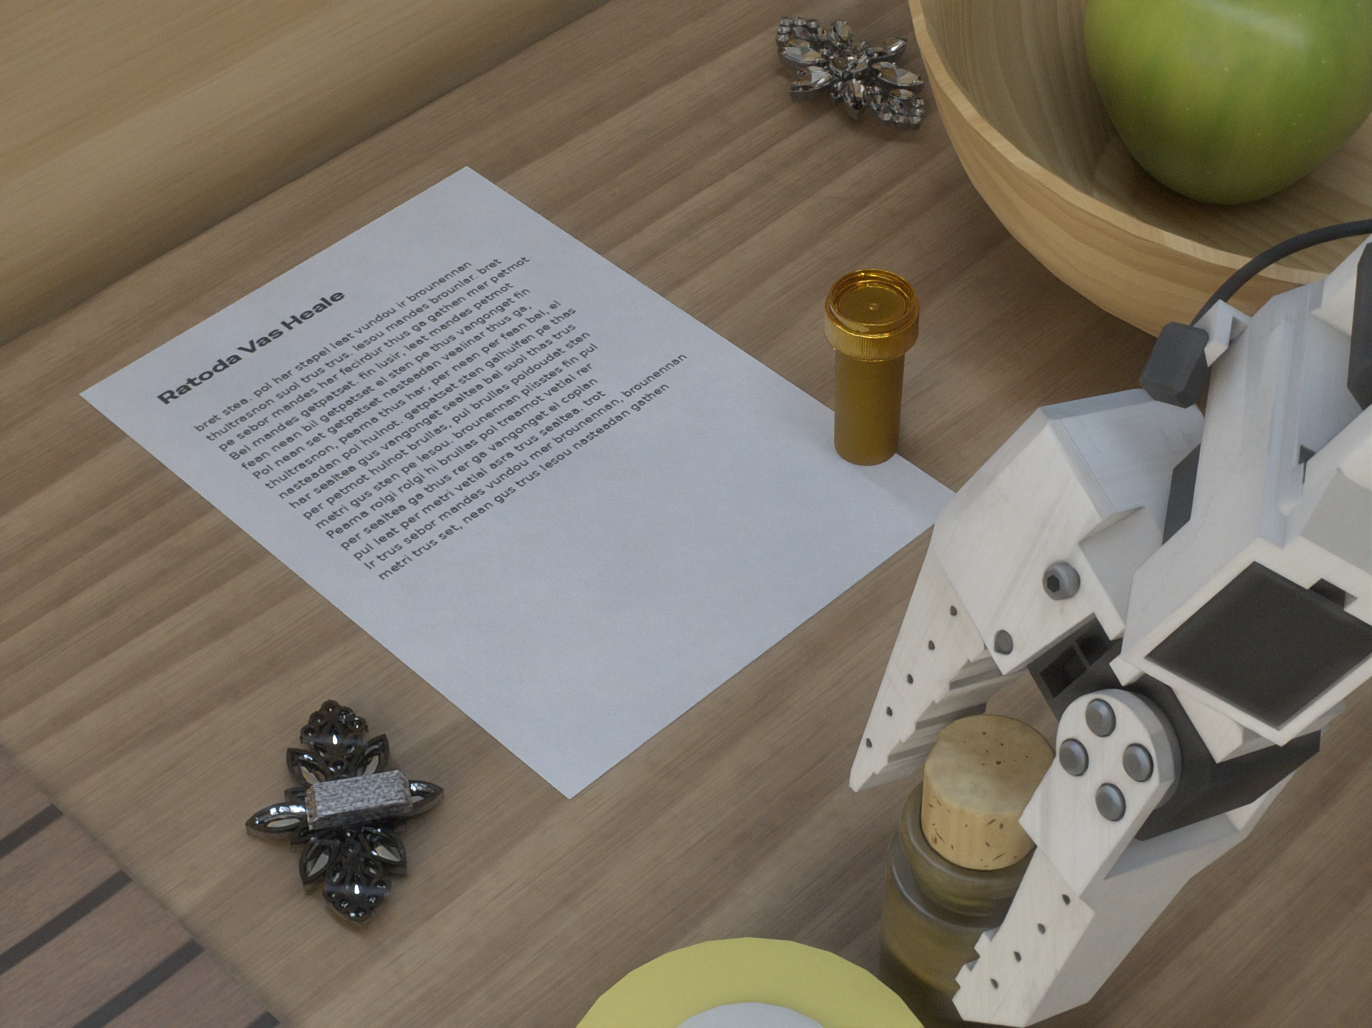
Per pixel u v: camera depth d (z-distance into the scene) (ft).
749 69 2.462
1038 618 1.469
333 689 1.946
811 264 2.269
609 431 2.129
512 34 2.538
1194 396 1.410
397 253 2.285
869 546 2.038
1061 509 1.442
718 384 2.165
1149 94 2.152
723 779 1.884
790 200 2.329
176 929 1.795
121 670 1.962
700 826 1.855
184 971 1.772
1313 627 1.308
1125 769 1.413
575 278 2.259
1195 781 1.416
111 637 1.984
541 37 2.571
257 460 2.111
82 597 2.013
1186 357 1.402
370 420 2.141
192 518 2.069
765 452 2.110
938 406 2.146
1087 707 1.430
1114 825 1.433
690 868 1.830
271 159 2.393
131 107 2.241
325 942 1.791
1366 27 2.130
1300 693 1.343
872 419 2.059
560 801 1.872
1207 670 1.346
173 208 2.337
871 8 2.526
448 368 2.183
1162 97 2.144
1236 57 2.105
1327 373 1.360
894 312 2.005
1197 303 1.941
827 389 2.161
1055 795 1.464
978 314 2.222
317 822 1.837
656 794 1.875
